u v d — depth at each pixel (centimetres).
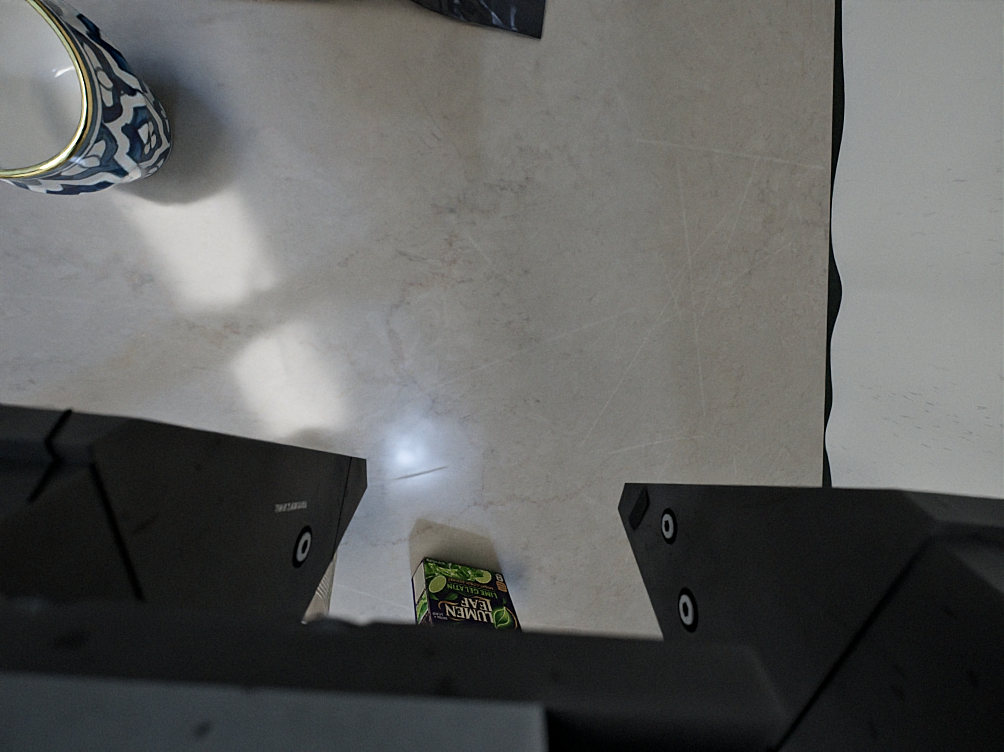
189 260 24.8
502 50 26.0
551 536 40.4
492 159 27.9
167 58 21.7
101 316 24.4
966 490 36.2
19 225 22.1
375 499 33.5
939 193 30.2
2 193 21.5
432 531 36.1
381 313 29.0
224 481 5.7
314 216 25.9
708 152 32.3
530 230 30.2
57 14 14.9
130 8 20.7
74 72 20.4
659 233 33.3
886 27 29.8
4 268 22.4
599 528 42.0
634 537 11.9
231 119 23.2
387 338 29.7
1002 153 26.8
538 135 28.3
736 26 29.8
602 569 44.0
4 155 18.1
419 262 28.7
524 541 39.6
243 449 6.0
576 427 37.1
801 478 49.1
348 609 36.2
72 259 23.2
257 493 6.6
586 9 26.7
